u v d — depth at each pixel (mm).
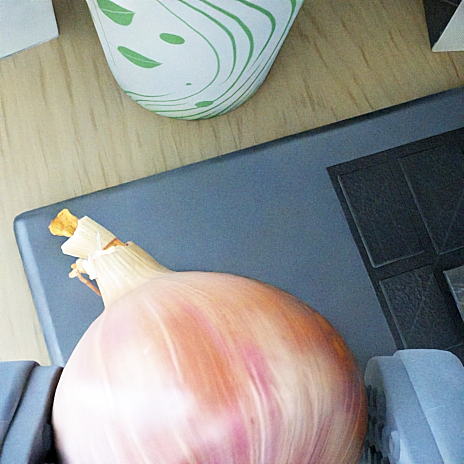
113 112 273
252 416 90
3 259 257
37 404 103
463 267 250
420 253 251
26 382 107
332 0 291
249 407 90
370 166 257
